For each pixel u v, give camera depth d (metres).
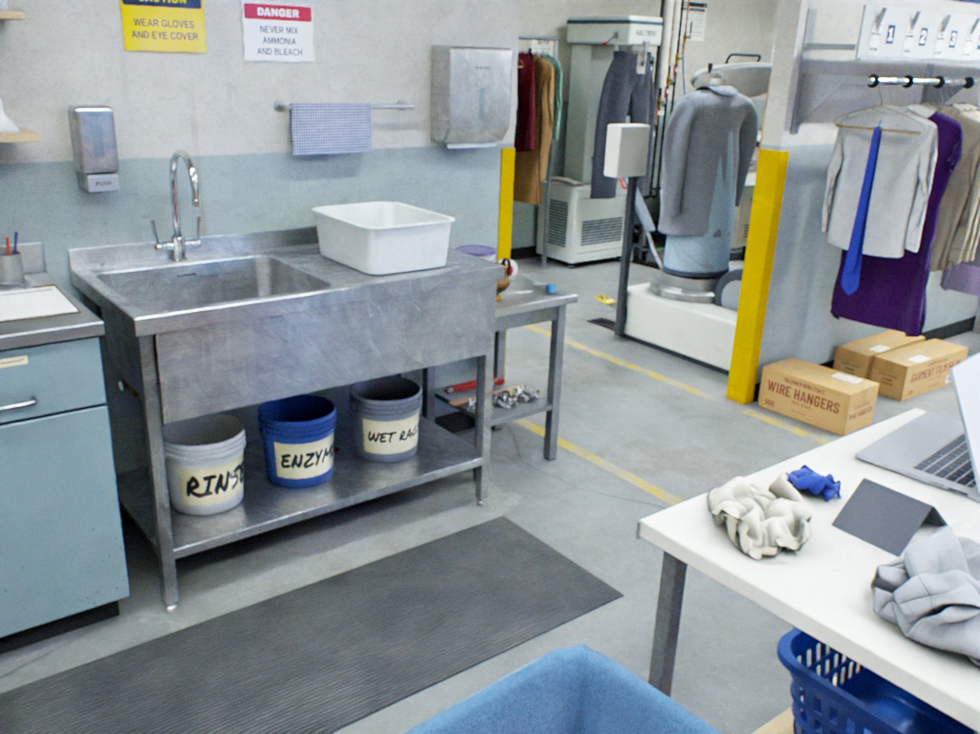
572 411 4.136
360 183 3.228
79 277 2.622
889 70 4.223
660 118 7.647
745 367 4.239
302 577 2.773
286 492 2.873
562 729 1.353
